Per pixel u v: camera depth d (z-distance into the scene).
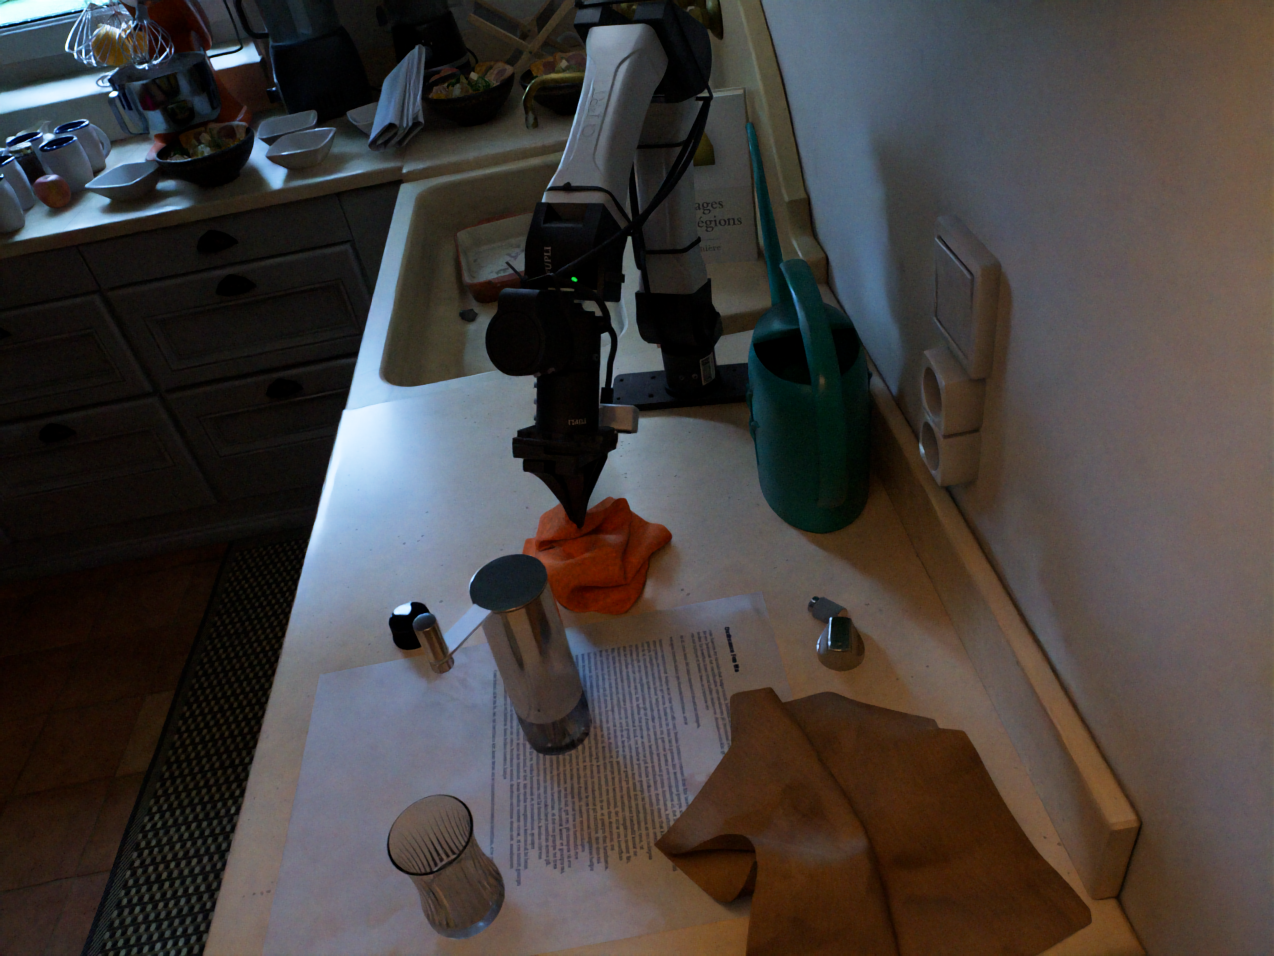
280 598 2.355
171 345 2.216
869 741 0.689
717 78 1.498
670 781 0.738
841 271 1.053
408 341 1.543
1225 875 0.486
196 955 1.661
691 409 1.122
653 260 1.015
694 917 0.653
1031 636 0.678
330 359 2.285
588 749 0.774
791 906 0.589
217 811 1.890
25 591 2.559
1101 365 0.511
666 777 0.741
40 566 2.568
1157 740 0.530
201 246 2.061
